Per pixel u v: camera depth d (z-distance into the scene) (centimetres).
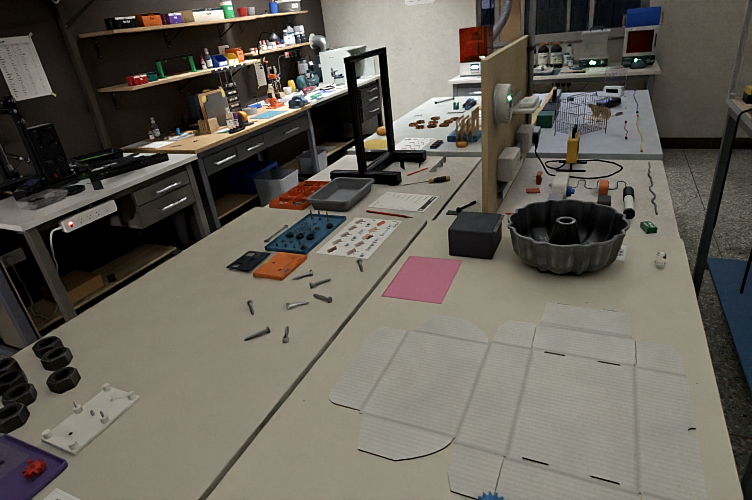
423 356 87.7
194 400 84.3
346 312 104.0
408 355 88.4
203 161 282.2
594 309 94.8
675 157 398.8
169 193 253.3
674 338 85.2
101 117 285.5
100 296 288.9
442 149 211.4
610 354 82.9
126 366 95.2
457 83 411.1
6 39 241.0
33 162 218.8
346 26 491.4
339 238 138.7
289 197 175.5
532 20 166.0
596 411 72.1
